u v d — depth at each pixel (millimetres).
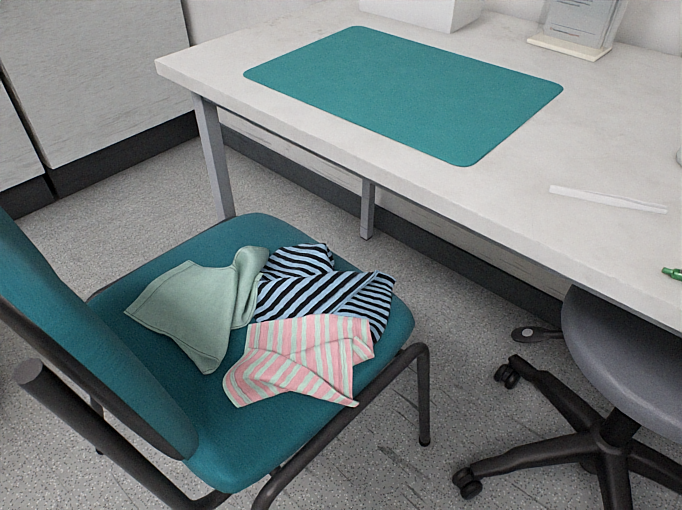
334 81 780
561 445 967
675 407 656
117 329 775
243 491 1040
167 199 1771
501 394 1204
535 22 976
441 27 936
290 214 1709
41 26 1427
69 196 1784
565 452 959
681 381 680
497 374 1201
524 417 1161
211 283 820
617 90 760
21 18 1383
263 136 1837
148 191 1806
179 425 446
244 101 738
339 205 1724
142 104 1767
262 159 1904
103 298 826
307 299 772
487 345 1309
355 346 729
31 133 1574
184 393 692
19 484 1053
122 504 1023
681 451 1103
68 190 1776
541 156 627
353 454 1097
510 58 850
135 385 380
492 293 1442
